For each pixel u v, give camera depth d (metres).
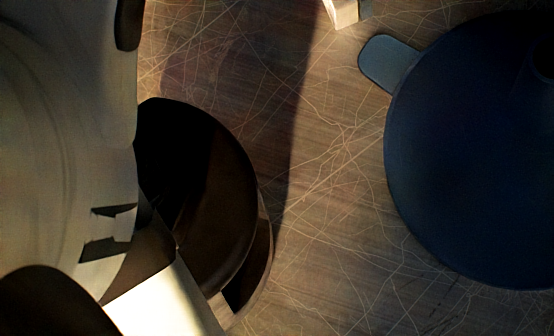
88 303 0.338
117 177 0.407
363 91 0.712
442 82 0.678
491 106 0.642
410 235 0.695
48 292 0.323
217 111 0.713
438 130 0.668
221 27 0.722
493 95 0.643
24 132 0.339
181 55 0.720
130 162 0.422
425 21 0.717
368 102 0.710
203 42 0.721
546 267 0.674
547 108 0.598
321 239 0.697
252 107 0.713
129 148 0.424
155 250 0.455
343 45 0.717
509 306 0.686
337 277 0.693
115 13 0.406
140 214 0.506
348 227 0.698
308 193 0.702
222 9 0.724
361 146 0.706
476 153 0.651
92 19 0.401
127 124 0.414
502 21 0.700
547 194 0.649
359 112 0.709
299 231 0.699
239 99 0.714
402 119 0.691
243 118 0.712
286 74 0.716
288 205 0.702
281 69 0.716
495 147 0.642
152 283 0.456
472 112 0.651
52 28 0.401
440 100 0.673
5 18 0.402
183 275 0.513
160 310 0.456
